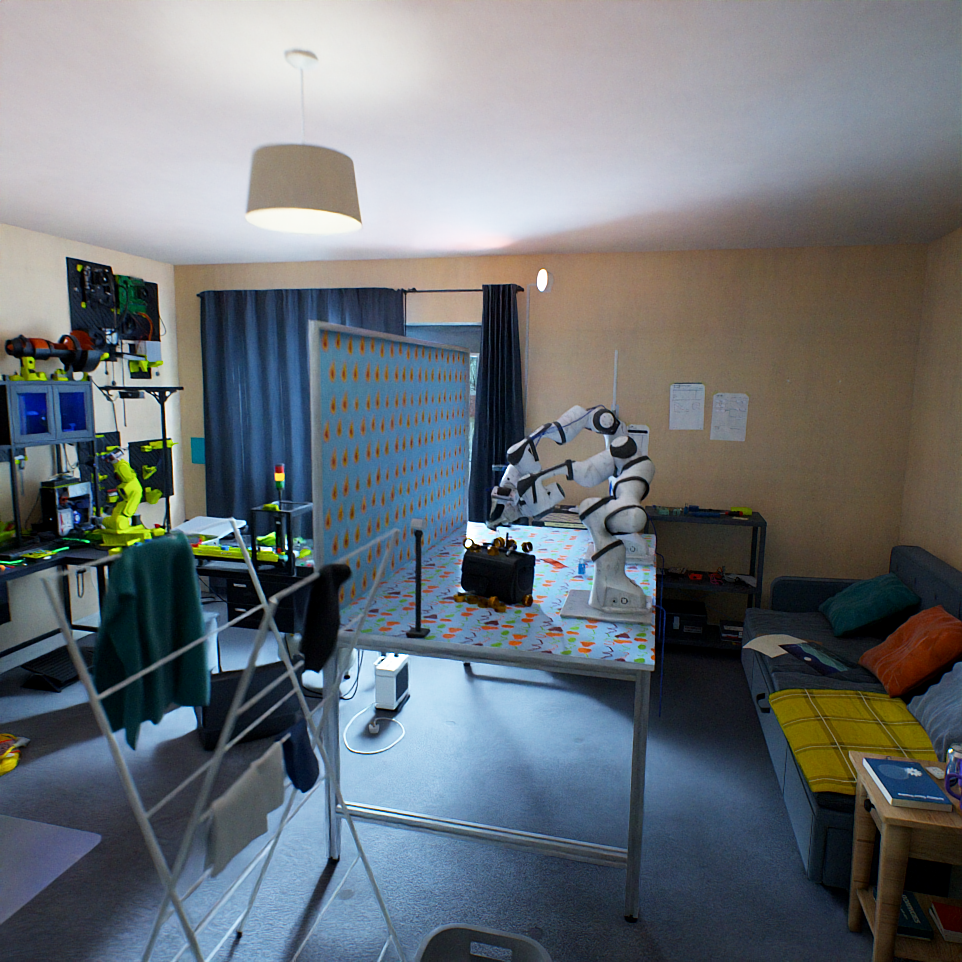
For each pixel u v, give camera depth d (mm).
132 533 3841
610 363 4528
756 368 4320
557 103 2072
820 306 4187
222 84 1972
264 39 1705
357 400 2533
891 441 4193
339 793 1955
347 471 2480
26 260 3993
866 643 3408
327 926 2158
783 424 4326
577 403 4614
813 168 2658
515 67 1838
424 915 2208
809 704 2739
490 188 3000
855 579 3962
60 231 4035
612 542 2500
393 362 2857
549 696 3755
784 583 3978
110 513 3883
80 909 2212
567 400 4627
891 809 1862
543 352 4622
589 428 3237
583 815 2729
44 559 3489
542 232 3872
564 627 2350
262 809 1530
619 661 2074
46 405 3824
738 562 4503
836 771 2286
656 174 2764
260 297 4907
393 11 1567
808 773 2302
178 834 2581
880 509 4258
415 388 3131
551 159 2596
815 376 4245
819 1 1501
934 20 1572
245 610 3396
